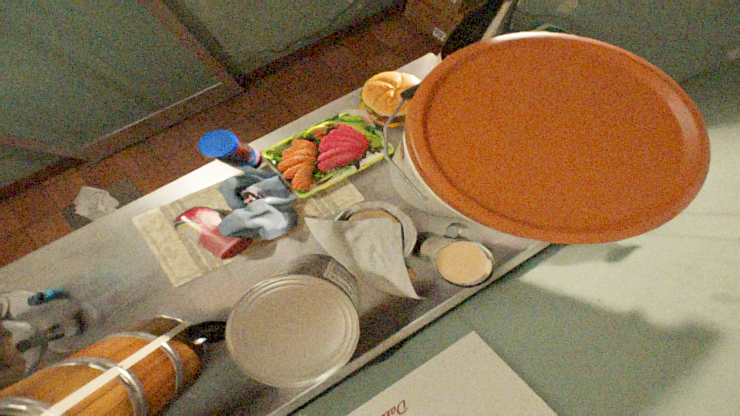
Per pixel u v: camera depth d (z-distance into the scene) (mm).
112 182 1365
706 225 273
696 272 229
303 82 1510
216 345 411
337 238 412
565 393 193
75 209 1330
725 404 144
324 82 1507
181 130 1436
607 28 1142
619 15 1080
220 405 391
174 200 461
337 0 1268
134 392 285
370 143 484
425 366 295
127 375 291
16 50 774
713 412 144
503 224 202
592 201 213
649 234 306
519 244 396
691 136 222
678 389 161
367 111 470
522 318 288
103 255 443
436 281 429
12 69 812
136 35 910
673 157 222
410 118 224
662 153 223
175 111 1341
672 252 263
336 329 284
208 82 1288
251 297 292
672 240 278
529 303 304
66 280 434
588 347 217
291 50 1423
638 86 239
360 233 440
